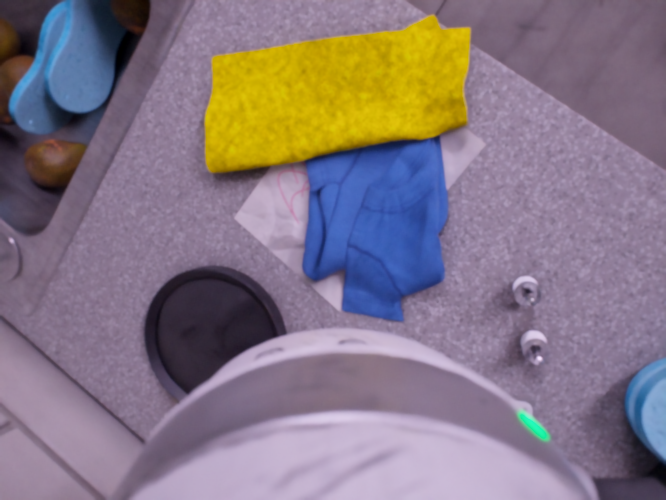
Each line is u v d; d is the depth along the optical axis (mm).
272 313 584
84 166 648
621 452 522
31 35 845
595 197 496
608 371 515
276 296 603
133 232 644
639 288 497
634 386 496
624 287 500
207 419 64
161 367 640
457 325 550
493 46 1336
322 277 566
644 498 101
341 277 577
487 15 1330
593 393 522
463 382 71
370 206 537
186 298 618
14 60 784
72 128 849
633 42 1250
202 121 598
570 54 1291
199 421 64
